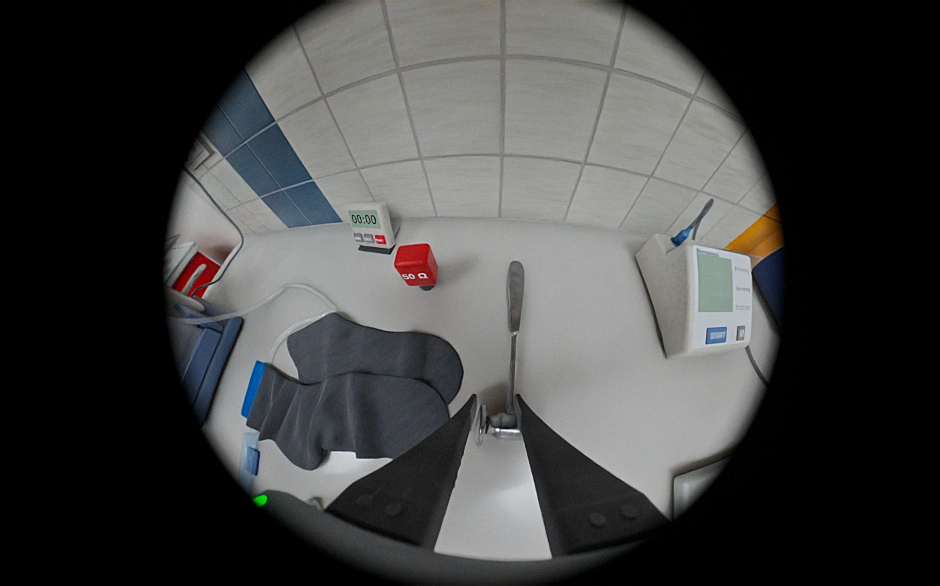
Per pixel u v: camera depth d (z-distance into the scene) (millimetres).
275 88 107
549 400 149
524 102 139
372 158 201
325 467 116
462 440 80
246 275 269
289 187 235
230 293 247
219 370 152
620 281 207
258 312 217
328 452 125
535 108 142
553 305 199
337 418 138
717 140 103
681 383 133
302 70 101
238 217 295
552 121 150
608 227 255
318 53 92
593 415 136
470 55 108
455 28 89
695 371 135
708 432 98
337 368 168
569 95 125
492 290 214
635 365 153
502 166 205
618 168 176
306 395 148
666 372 143
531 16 76
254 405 131
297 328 200
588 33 78
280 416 133
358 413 135
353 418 134
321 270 252
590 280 212
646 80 93
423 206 270
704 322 120
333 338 179
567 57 98
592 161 176
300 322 205
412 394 153
